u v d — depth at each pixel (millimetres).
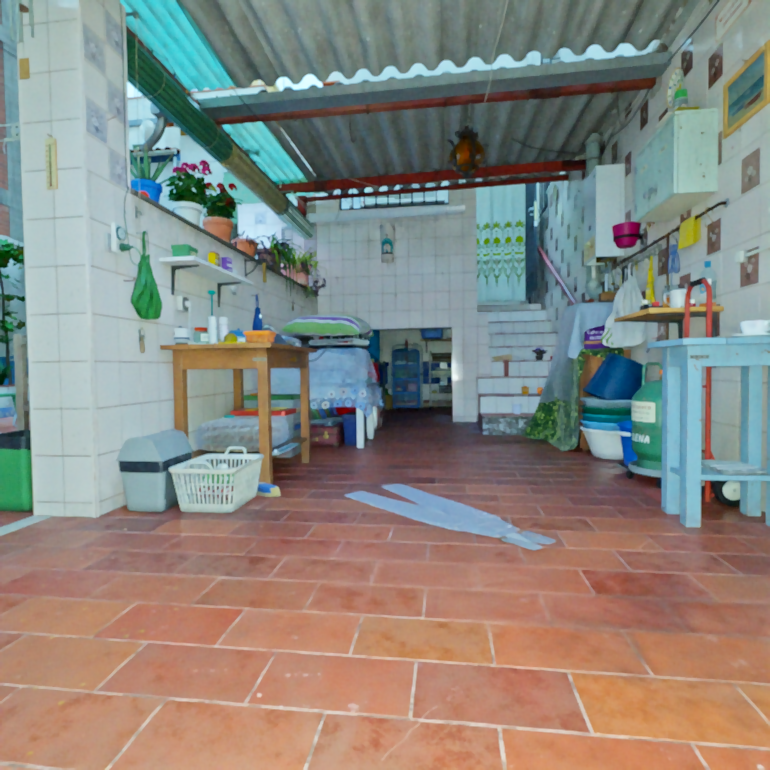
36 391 2105
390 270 5577
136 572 1511
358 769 758
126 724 862
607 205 3623
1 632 1174
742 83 2163
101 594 1365
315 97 3150
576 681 963
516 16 2677
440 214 5411
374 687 953
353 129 3895
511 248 7343
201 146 3257
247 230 5811
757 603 1269
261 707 902
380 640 1117
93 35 2095
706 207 2489
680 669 996
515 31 2778
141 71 2470
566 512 2073
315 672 1002
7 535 1871
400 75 9024
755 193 2092
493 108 3629
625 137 3595
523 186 7304
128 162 2317
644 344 3279
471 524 1917
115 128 2230
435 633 1144
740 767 753
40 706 911
